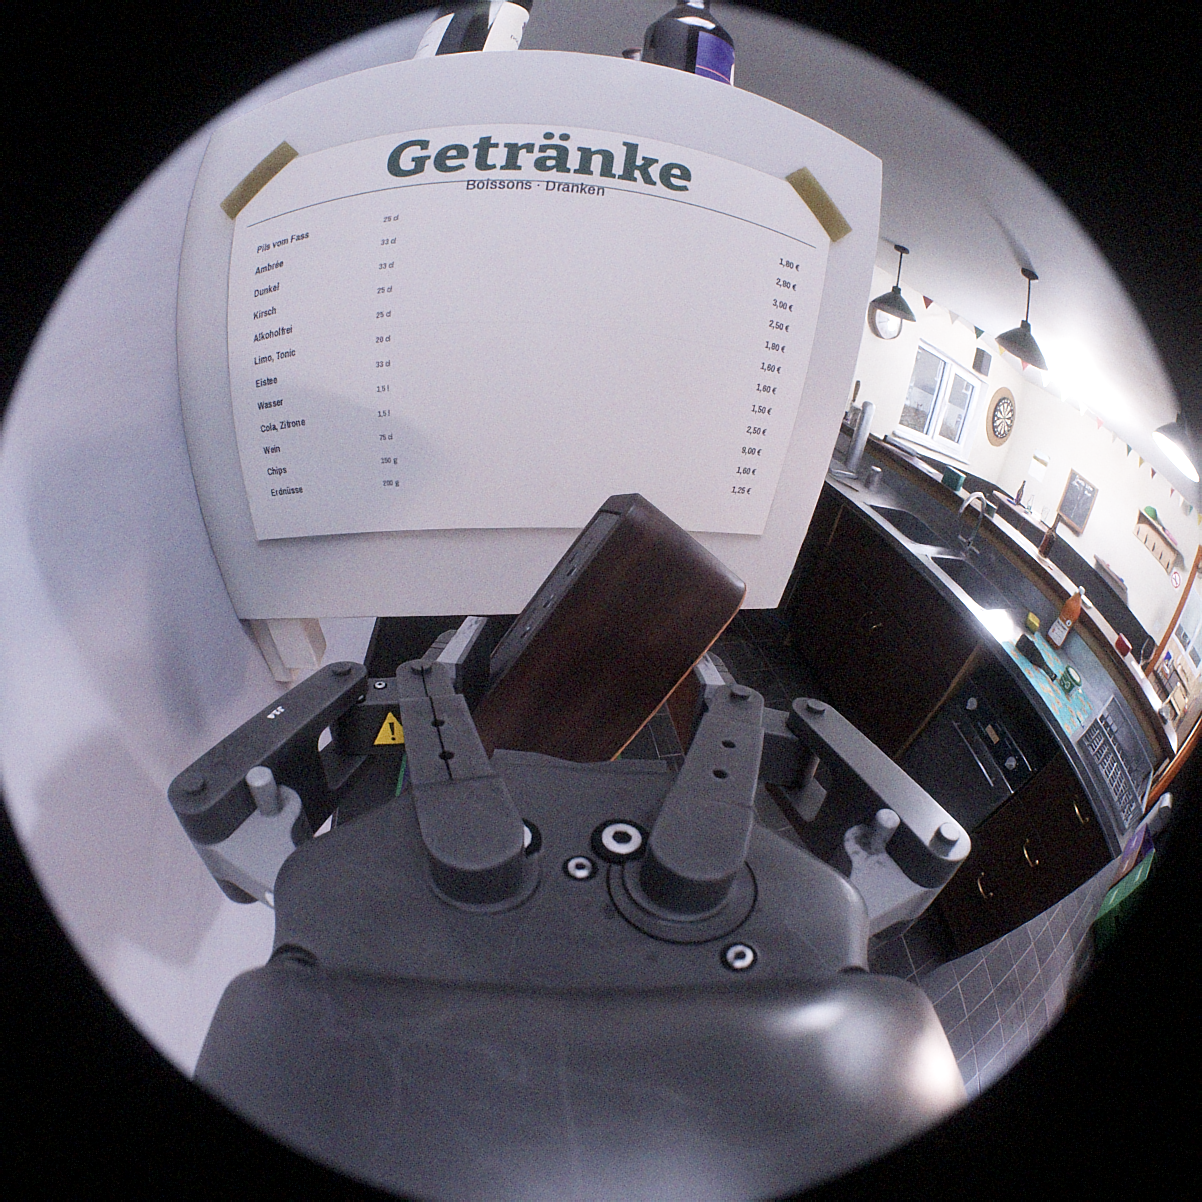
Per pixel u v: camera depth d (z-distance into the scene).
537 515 0.225
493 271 0.146
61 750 0.056
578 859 0.052
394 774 0.412
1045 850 0.605
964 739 1.065
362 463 0.188
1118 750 0.536
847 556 1.745
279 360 0.144
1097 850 0.385
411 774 0.056
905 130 0.314
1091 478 1.801
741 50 0.248
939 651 1.237
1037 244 0.383
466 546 0.231
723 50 0.073
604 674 0.114
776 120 0.095
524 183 0.120
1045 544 1.128
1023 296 0.849
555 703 0.115
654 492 0.228
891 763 0.073
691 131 0.105
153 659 0.135
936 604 1.253
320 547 0.212
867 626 1.610
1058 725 0.673
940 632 1.234
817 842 0.078
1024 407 2.457
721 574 0.113
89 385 0.060
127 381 0.087
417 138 0.091
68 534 0.069
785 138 0.103
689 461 0.220
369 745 0.090
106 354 0.064
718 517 0.244
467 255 0.139
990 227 0.532
